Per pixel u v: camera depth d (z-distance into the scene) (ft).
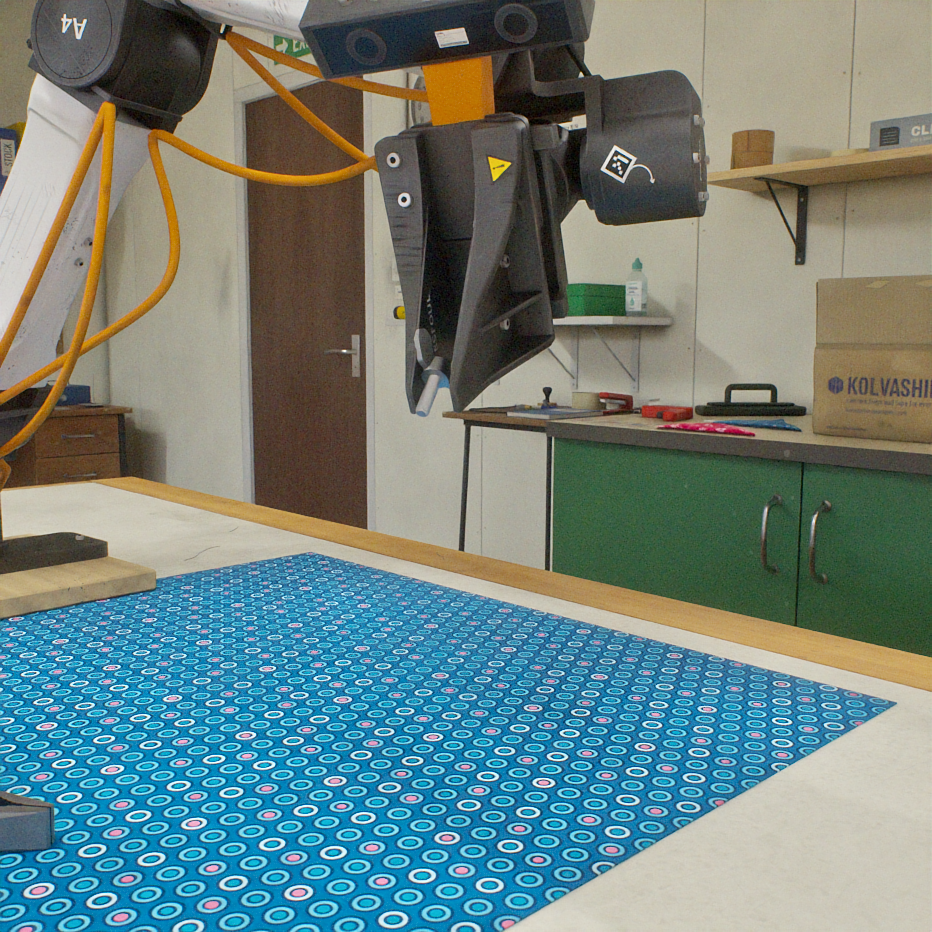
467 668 1.857
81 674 1.814
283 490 13.661
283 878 1.138
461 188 1.516
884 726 1.599
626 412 9.008
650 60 8.835
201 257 14.577
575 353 9.709
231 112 13.683
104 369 17.018
